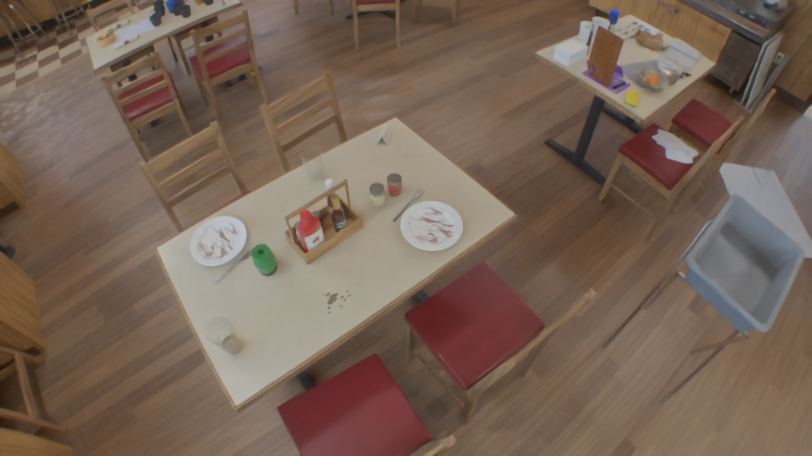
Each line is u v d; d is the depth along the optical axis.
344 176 1.773
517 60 3.686
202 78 2.808
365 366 1.605
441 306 1.753
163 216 2.639
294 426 1.460
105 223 2.610
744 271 1.447
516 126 3.127
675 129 2.571
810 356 1.984
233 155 2.964
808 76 3.275
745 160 2.989
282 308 1.418
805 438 1.723
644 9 3.744
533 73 3.564
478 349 1.639
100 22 3.089
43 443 1.541
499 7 4.364
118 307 2.235
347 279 1.485
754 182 2.829
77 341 2.091
